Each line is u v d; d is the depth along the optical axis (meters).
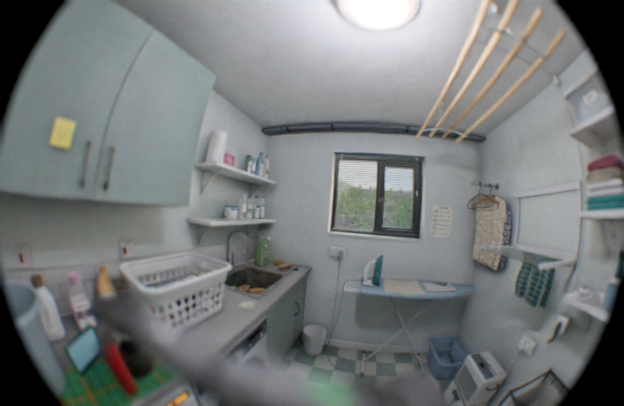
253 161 1.551
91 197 0.312
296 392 0.101
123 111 0.374
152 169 0.546
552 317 0.269
